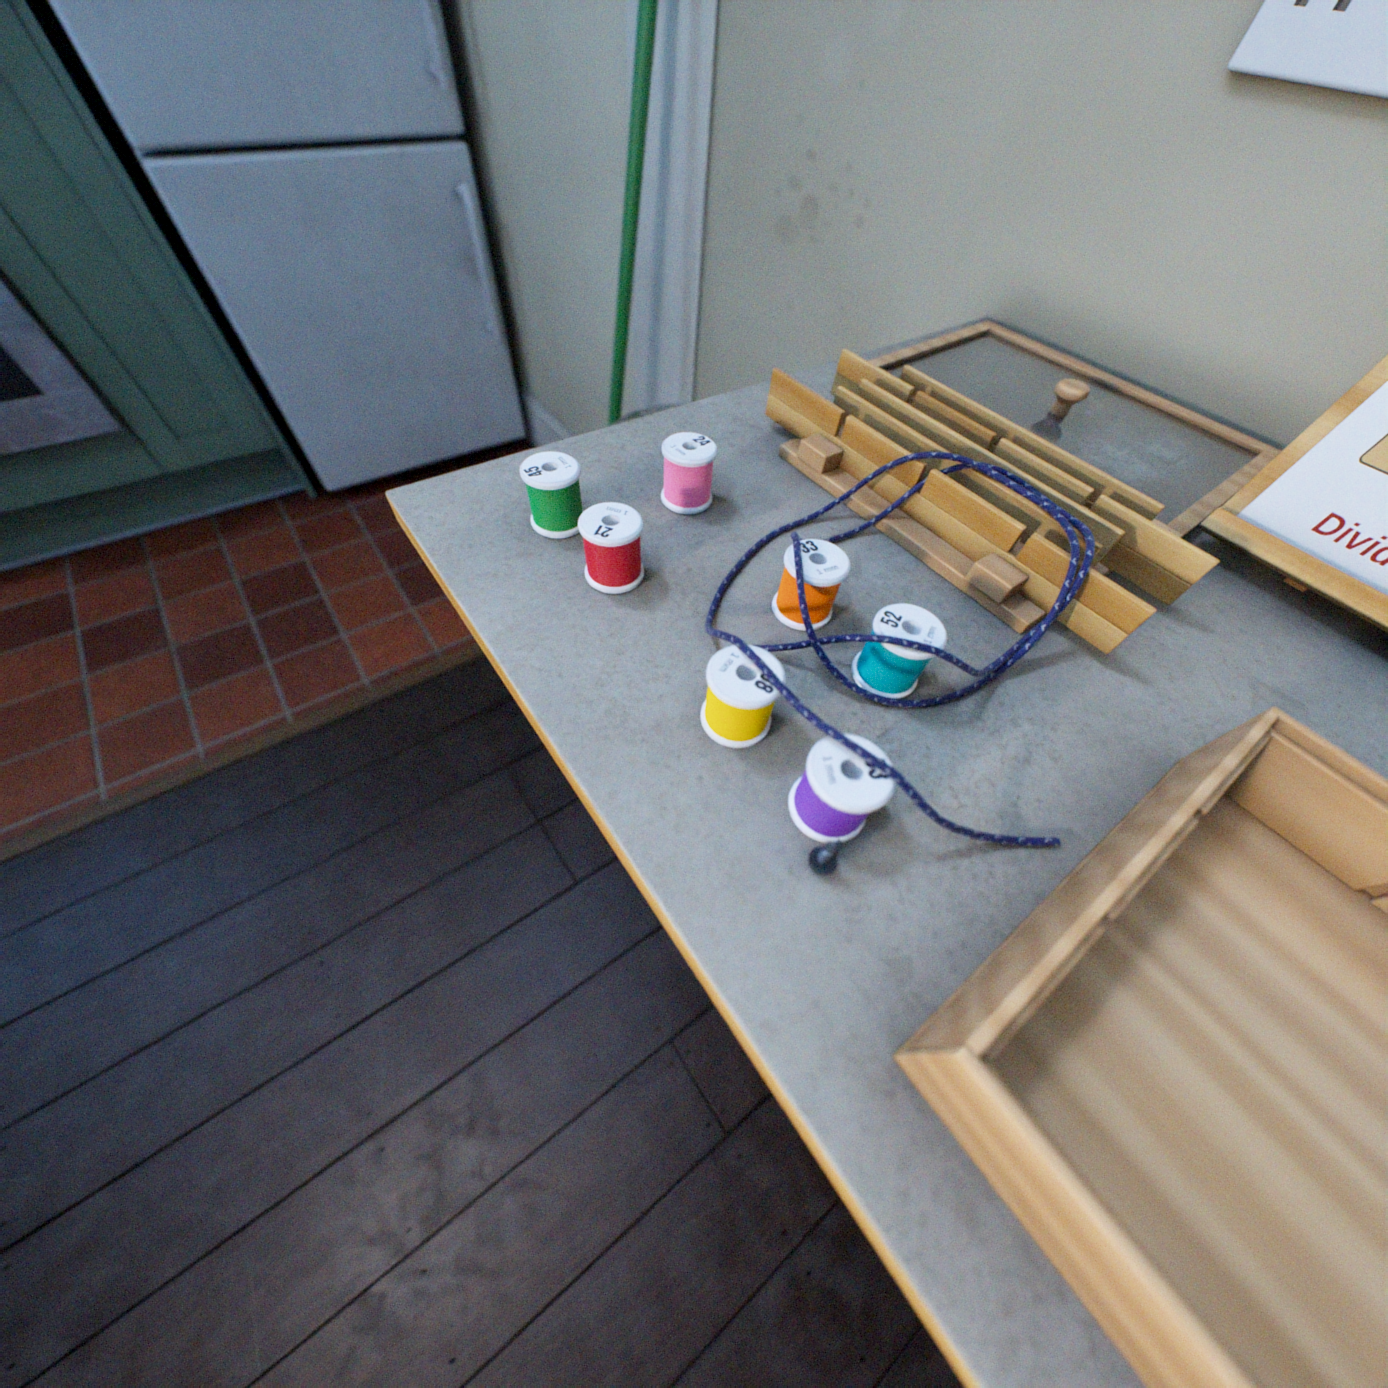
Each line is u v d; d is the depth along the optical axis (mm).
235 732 1065
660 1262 681
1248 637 290
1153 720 253
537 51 883
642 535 305
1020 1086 163
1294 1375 132
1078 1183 120
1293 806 209
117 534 1339
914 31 481
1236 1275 142
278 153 990
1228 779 190
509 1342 637
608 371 1165
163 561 1315
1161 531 276
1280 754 204
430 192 1142
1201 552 267
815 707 245
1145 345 454
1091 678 266
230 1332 625
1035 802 224
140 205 978
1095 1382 133
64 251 970
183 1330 623
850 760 192
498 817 999
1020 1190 139
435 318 1303
